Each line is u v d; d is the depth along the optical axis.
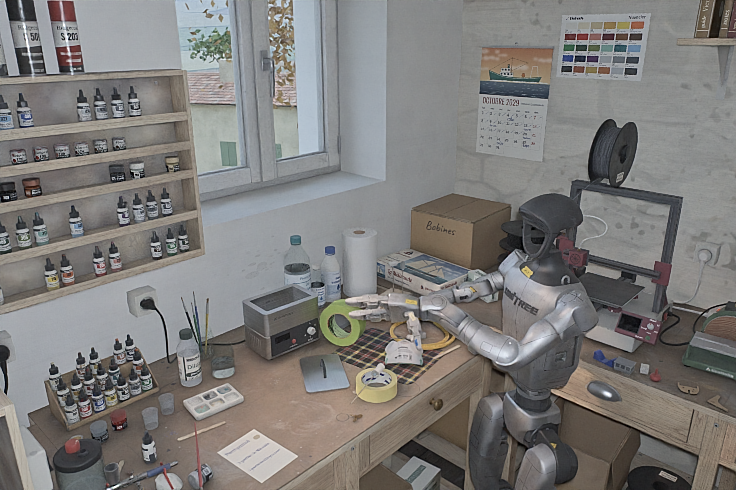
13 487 0.888
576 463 1.437
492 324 1.864
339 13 2.168
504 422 1.622
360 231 2.049
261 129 1.993
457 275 2.090
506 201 2.400
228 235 1.746
